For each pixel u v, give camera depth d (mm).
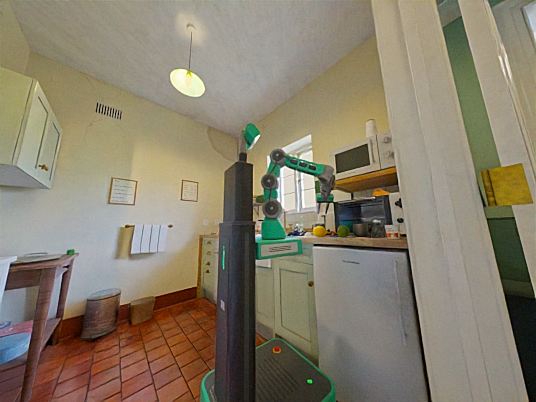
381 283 793
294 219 2044
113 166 1956
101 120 1935
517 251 1179
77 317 1626
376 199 1041
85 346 1422
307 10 1389
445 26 1576
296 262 1221
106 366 1203
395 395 717
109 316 1593
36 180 1313
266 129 2633
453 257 465
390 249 835
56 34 1515
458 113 499
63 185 1673
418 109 555
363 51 1623
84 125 1833
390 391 730
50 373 1154
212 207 2747
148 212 2133
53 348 1406
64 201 1664
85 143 1820
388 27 657
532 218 383
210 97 2275
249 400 611
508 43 1280
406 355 704
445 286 479
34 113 1159
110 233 1864
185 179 2506
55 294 1554
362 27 1517
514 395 384
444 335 472
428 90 540
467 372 429
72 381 1088
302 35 1568
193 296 2372
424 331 506
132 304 1763
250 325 655
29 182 1357
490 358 413
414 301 730
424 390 657
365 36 1589
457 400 444
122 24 1454
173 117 2502
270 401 688
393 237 810
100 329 1535
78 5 1326
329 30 1534
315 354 1045
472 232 453
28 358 982
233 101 2355
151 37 1556
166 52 1689
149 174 2195
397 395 712
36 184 1416
